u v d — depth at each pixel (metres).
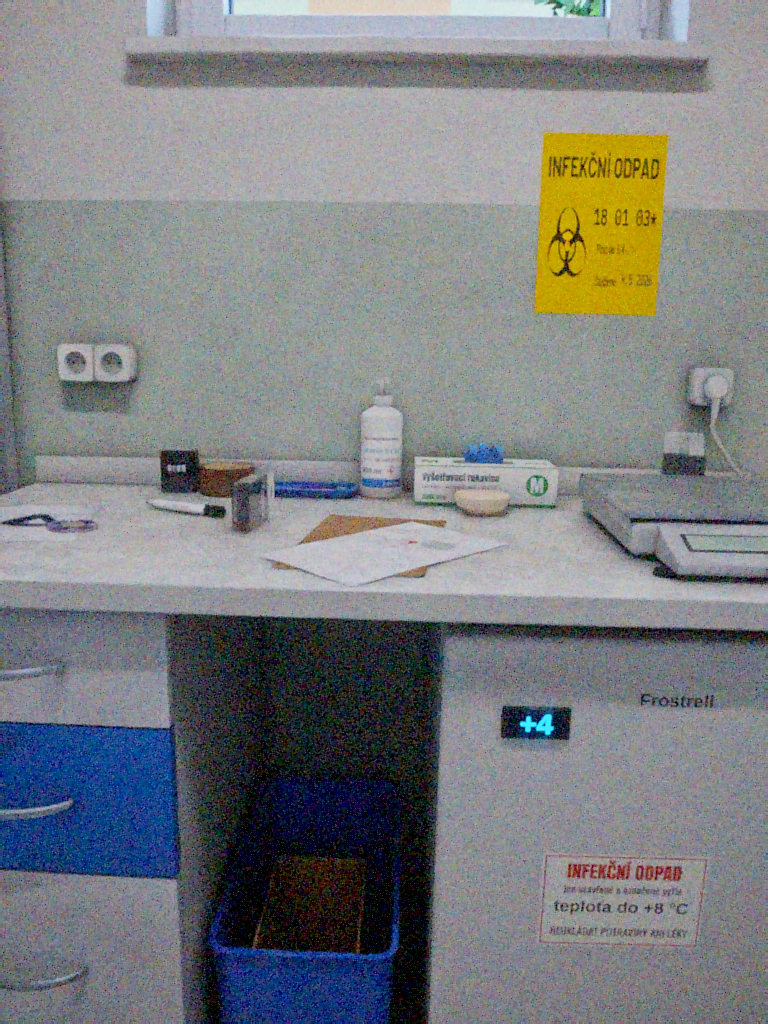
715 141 1.317
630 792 0.928
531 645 0.898
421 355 1.404
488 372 1.406
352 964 1.054
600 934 0.967
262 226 1.370
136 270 1.392
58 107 1.342
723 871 0.945
